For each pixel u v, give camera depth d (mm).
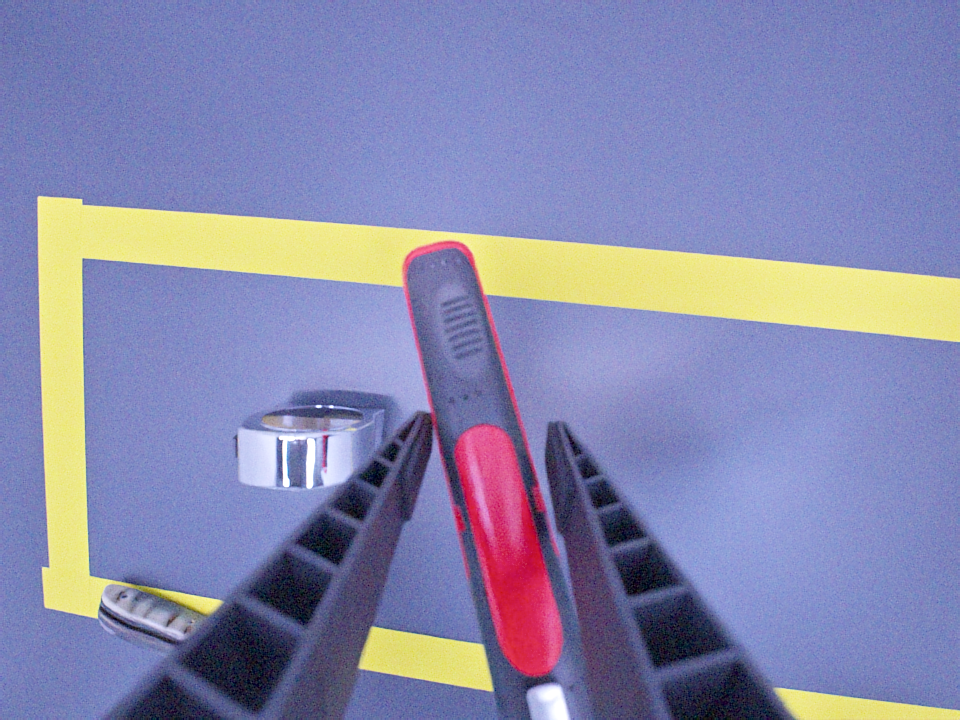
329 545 71
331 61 205
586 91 195
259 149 214
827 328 196
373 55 203
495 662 84
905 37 179
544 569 87
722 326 201
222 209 220
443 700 241
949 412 195
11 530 259
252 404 231
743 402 204
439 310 103
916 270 189
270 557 58
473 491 91
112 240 228
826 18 181
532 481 94
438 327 102
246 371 229
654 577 64
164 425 238
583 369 210
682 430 209
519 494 90
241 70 210
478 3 195
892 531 204
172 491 243
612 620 54
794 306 197
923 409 196
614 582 56
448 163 205
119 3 212
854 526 206
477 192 205
